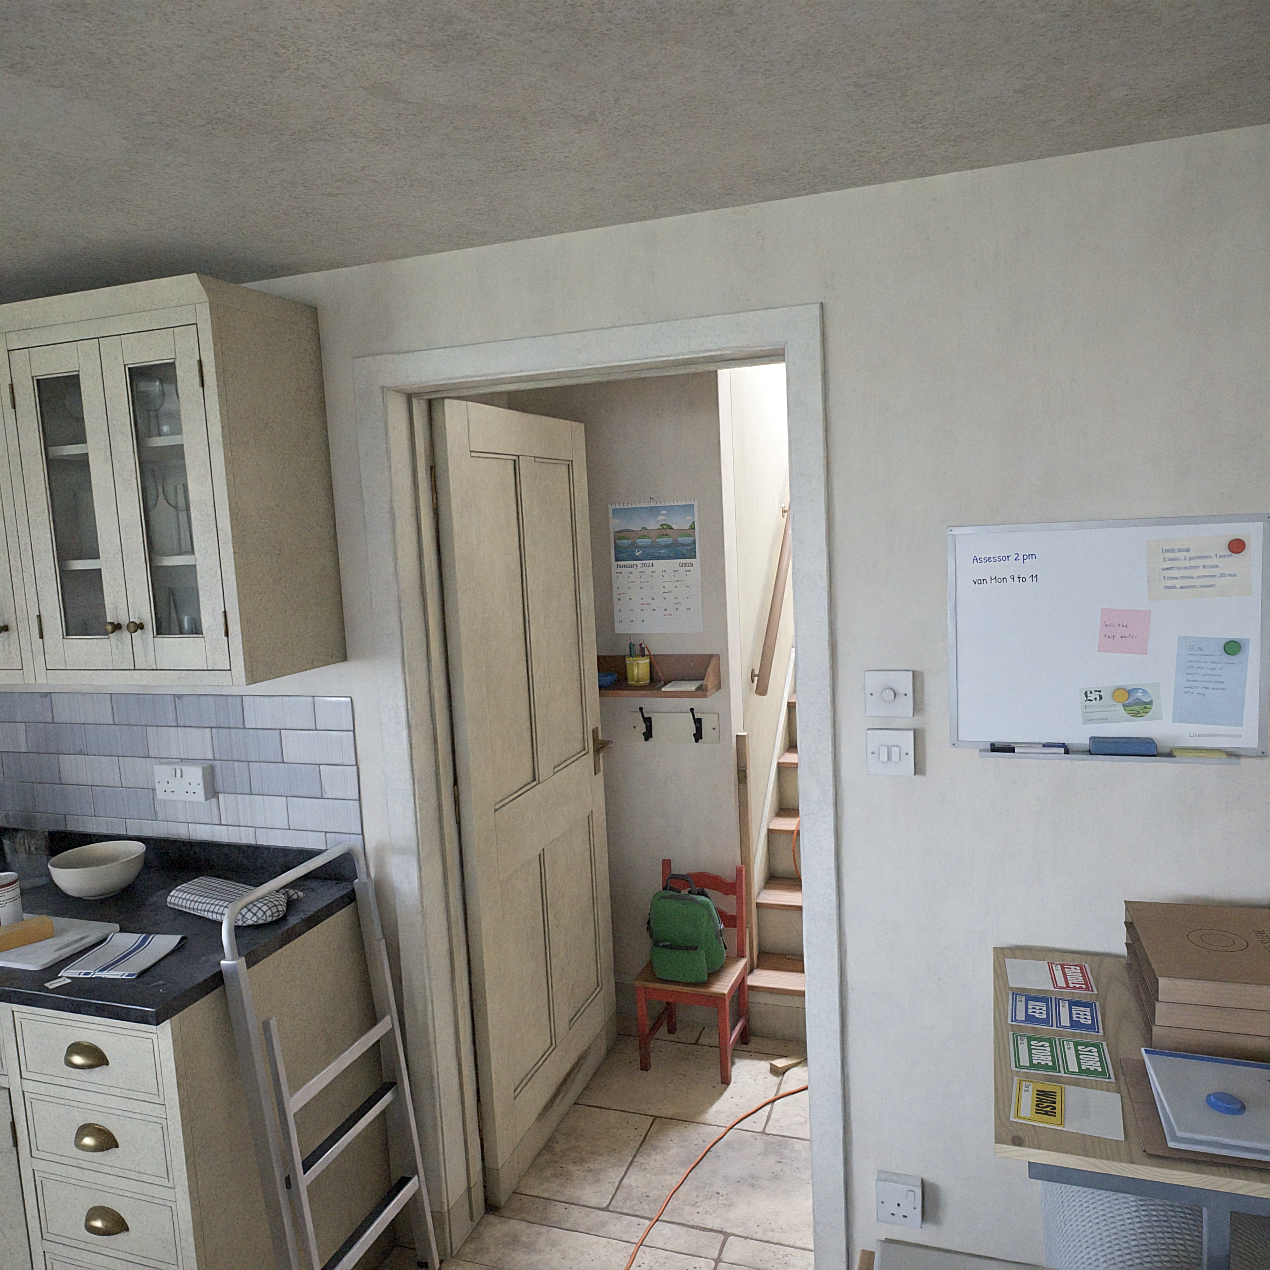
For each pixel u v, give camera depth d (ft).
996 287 5.642
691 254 6.185
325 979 7.118
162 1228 6.013
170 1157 5.915
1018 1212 6.271
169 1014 5.767
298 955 6.844
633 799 11.085
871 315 5.882
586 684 10.049
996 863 6.044
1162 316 5.391
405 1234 7.913
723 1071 9.926
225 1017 6.188
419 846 7.400
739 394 11.047
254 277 7.134
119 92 4.105
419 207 5.769
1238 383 5.314
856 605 6.125
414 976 7.501
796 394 6.041
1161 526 5.491
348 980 7.372
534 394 10.862
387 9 3.560
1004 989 5.465
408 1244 7.916
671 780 10.907
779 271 6.023
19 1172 6.370
